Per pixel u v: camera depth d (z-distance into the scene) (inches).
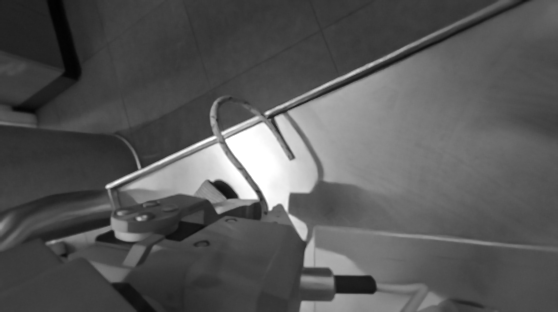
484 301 5.42
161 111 52.94
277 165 7.54
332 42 40.01
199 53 49.44
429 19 35.19
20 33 52.57
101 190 9.87
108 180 47.61
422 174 6.16
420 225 6.17
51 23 59.25
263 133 7.72
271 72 43.82
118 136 56.80
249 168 7.88
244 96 45.73
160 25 53.12
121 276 2.53
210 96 48.42
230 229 3.25
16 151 36.99
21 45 51.88
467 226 5.83
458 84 5.90
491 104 5.68
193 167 8.67
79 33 62.49
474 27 5.81
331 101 6.97
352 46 38.90
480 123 5.75
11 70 53.39
